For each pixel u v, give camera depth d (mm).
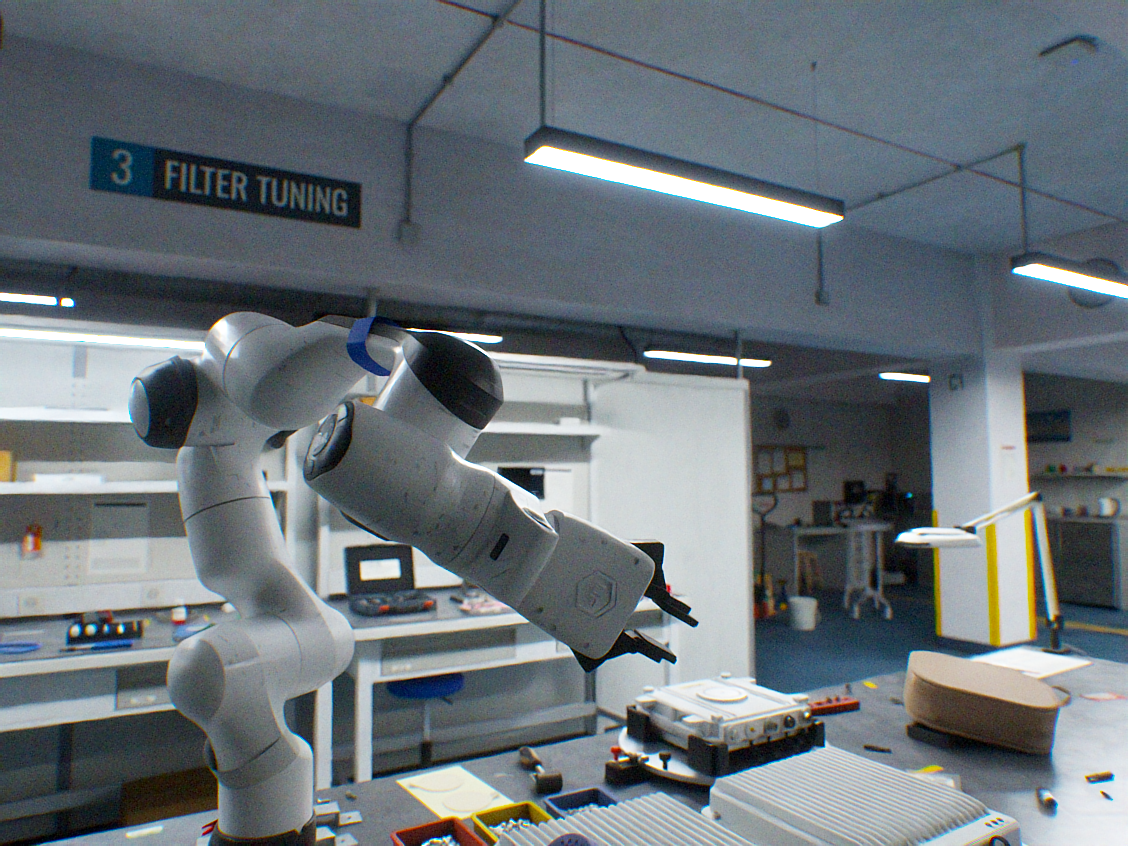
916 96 3492
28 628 2800
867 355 7025
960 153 4121
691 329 4915
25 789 2941
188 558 3237
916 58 3168
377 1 2779
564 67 3248
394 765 3653
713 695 1520
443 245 3803
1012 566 5908
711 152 4123
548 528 577
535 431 3843
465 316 7115
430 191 3787
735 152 4122
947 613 6110
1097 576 7825
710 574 4678
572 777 1423
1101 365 6910
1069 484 8657
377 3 2791
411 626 2919
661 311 4444
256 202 3371
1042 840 1159
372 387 3722
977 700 1532
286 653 913
